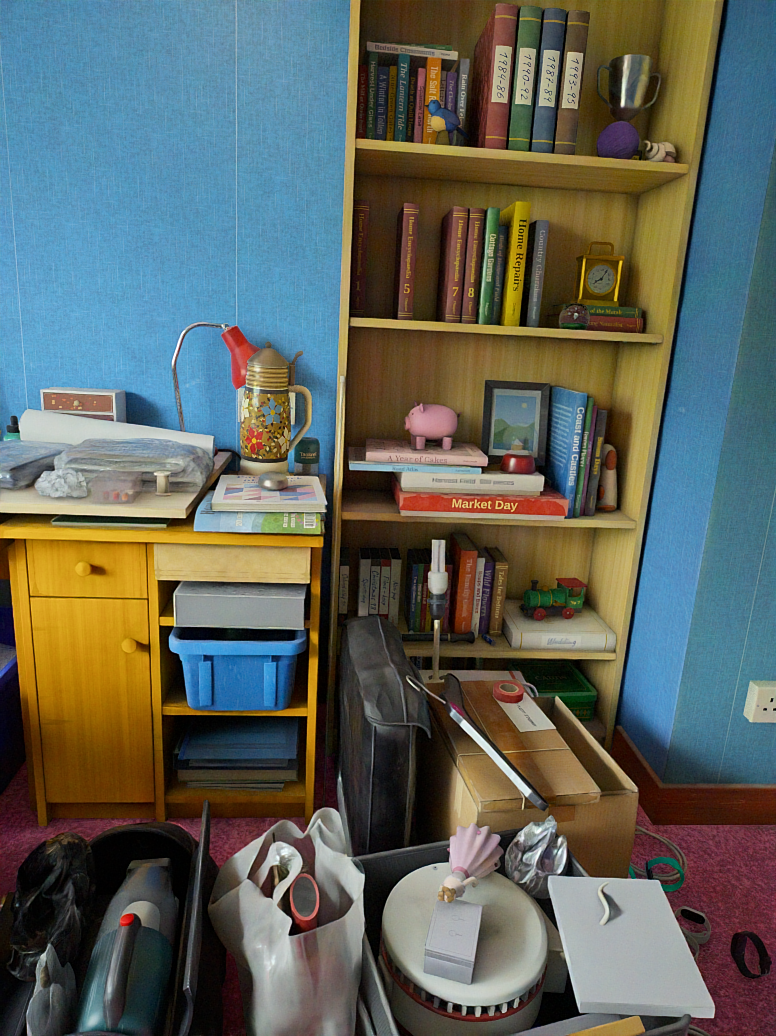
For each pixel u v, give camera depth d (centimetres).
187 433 167.9
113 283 175.2
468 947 90.2
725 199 143.3
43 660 141.2
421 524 194.5
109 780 149.2
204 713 147.0
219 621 137.3
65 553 135.9
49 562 136.2
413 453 166.1
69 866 101.2
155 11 161.0
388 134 157.3
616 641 181.4
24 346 177.4
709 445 146.3
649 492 173.0
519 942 96.3
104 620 140.0
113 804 153.5
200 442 166.7
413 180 171.9
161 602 142.7
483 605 185.8
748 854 155.0
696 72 150.0
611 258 167.2
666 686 161.3
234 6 161.9
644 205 173.3
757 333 136.3
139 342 179.2
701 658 153.8
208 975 101.7
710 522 145.7
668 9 163.9
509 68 145.5
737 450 142.1
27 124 164.9
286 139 169.7
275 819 158.0
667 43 163.9
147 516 127.7
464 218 157.5
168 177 170.0
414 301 179.2
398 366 183.0
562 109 148.2
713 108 149.1
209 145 168.8
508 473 169.4
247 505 129.7
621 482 181.6
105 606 139.3
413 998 91.4
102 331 177.9
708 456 146.6
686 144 153.3
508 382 180.4
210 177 170.6
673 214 158.2
